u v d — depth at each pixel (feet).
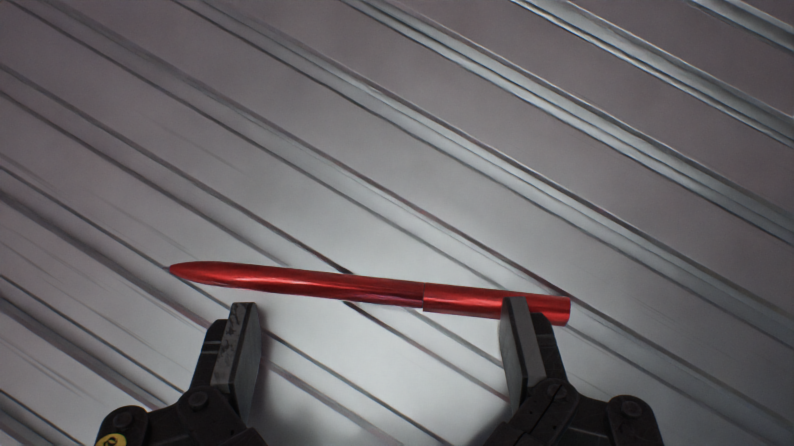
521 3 0.902
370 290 0.768
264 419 0.773
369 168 0.825
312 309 0.795
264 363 0.787
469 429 0.765
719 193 0.847
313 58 0.874
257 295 0.800
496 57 0.849
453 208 0.813
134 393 0.786
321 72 0.892
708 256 0.793
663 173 0.854
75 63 0.861
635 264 0.794
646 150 0.847
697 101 0.829
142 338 0.794
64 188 0.831
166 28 0.867
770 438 0.791
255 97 0.846
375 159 0.827
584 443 0.597
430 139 0.871
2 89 0.900
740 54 0.839
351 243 0.808
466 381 0.775
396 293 0.767
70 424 0.778
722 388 0.775
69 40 0.867
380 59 0.851
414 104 0.838
